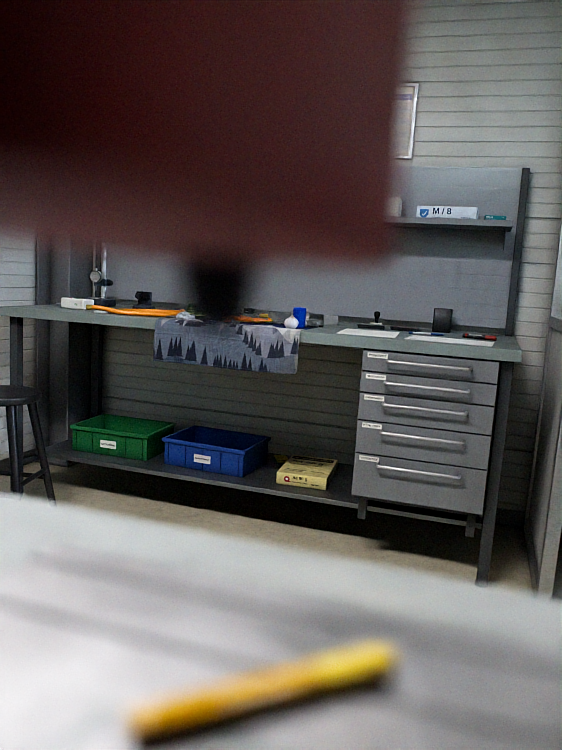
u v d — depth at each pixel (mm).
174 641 359
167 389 3345
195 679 326
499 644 375
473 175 2718
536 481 2668
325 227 155
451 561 2472
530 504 2808
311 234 147
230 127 94
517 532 2810
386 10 197
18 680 316
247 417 3225
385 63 204
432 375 2191
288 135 120
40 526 580
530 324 2762
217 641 362
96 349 3354
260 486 2638
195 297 235
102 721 291
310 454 3147
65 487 3039
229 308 235
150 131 73
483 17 2665
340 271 2946
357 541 2614
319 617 395
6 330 3109
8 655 336
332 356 3051
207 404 3285
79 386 3376
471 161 2752
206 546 561
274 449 3202
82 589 411
